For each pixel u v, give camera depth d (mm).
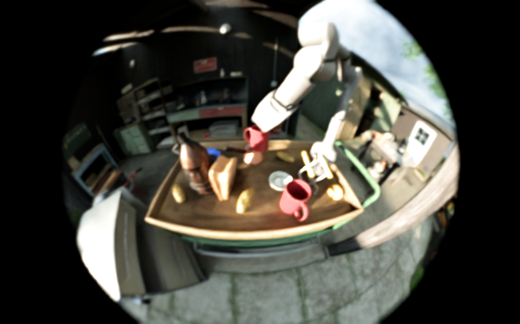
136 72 878
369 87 1599
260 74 1545
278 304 408
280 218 325
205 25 744
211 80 1482
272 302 427
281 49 1217
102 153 890
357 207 301
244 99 1817
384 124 2427
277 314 329
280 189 388
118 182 632
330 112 2572
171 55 978
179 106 1408
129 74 811
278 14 704
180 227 232
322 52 114
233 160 324
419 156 1541
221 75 1395
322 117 2981
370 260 520
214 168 289
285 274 628
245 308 377
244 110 1491
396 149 1009
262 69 1481
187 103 1724
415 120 1482
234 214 330
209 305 350
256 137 416
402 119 2246
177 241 544
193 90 1574
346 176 1556
